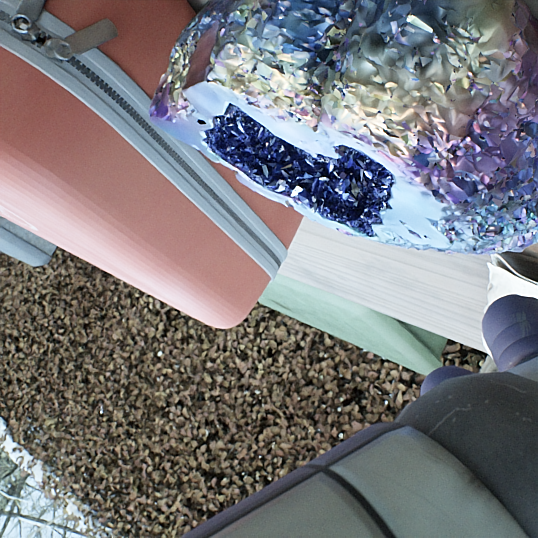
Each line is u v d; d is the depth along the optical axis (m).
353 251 0.388
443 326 0.439
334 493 0.052
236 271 0.273
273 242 0.284
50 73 0.176
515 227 0.143
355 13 0.123
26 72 0.174
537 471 0.053
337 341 2.606
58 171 0.185
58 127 0.181
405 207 0.143
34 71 0.175
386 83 0.118
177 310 3.666
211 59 0.136
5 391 3.818
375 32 0.120
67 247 0.318
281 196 0.184
